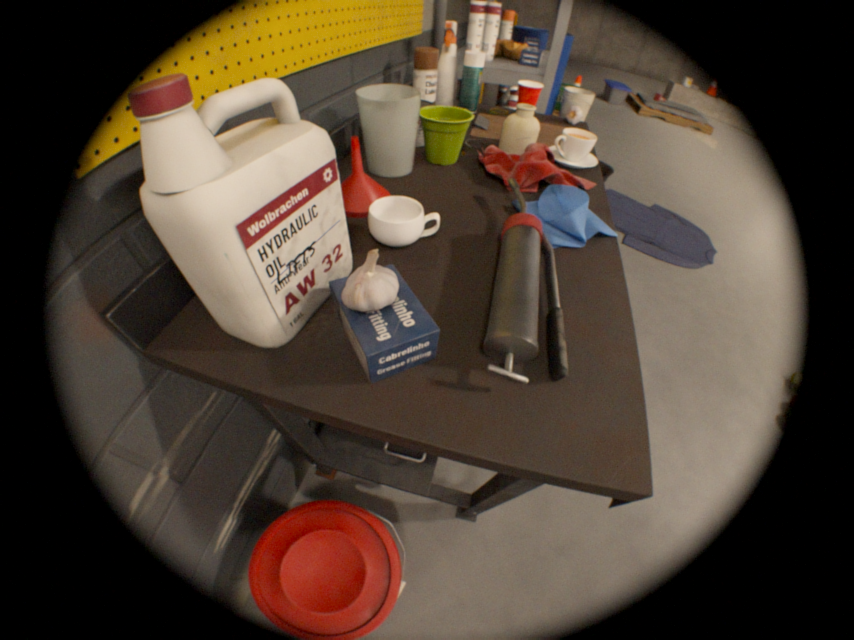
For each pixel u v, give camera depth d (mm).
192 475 515
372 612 561
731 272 1939
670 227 2221
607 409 349
